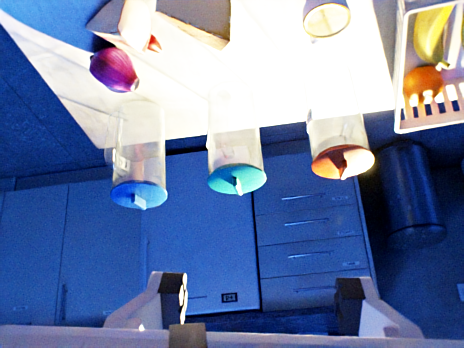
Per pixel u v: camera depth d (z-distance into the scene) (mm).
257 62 828
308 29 707
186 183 2563
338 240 2329
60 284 2469
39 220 2652
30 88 2200
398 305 2714
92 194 2667
